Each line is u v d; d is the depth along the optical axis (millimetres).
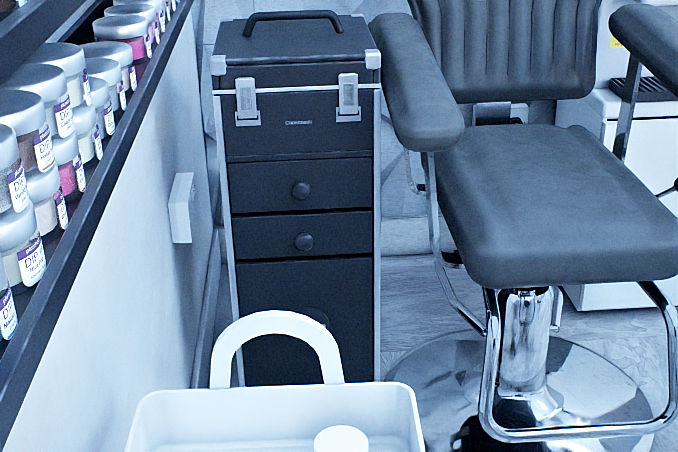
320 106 1391
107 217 1046
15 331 388
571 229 1336
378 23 1610
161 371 1395
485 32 1719
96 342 958
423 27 1724
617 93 1940
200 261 2048
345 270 1537
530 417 1730
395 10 2179
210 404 948
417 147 1270
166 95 1610
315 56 1354
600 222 1344
